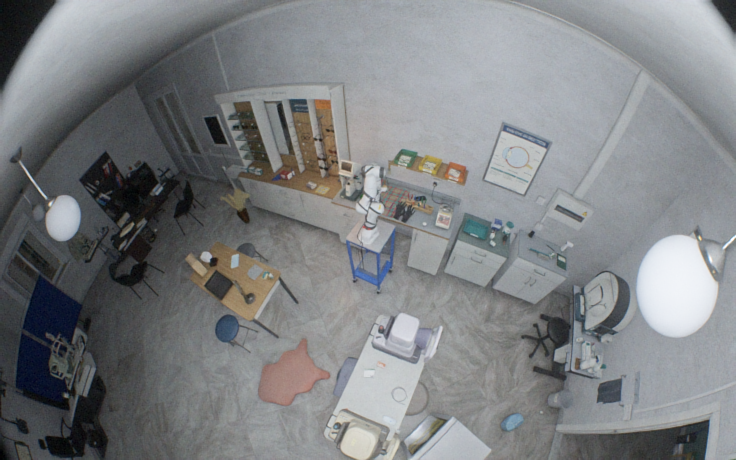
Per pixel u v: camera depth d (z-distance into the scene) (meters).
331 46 1.574
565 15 0.563
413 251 2.836
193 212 3.861
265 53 1.729
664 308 0.292
